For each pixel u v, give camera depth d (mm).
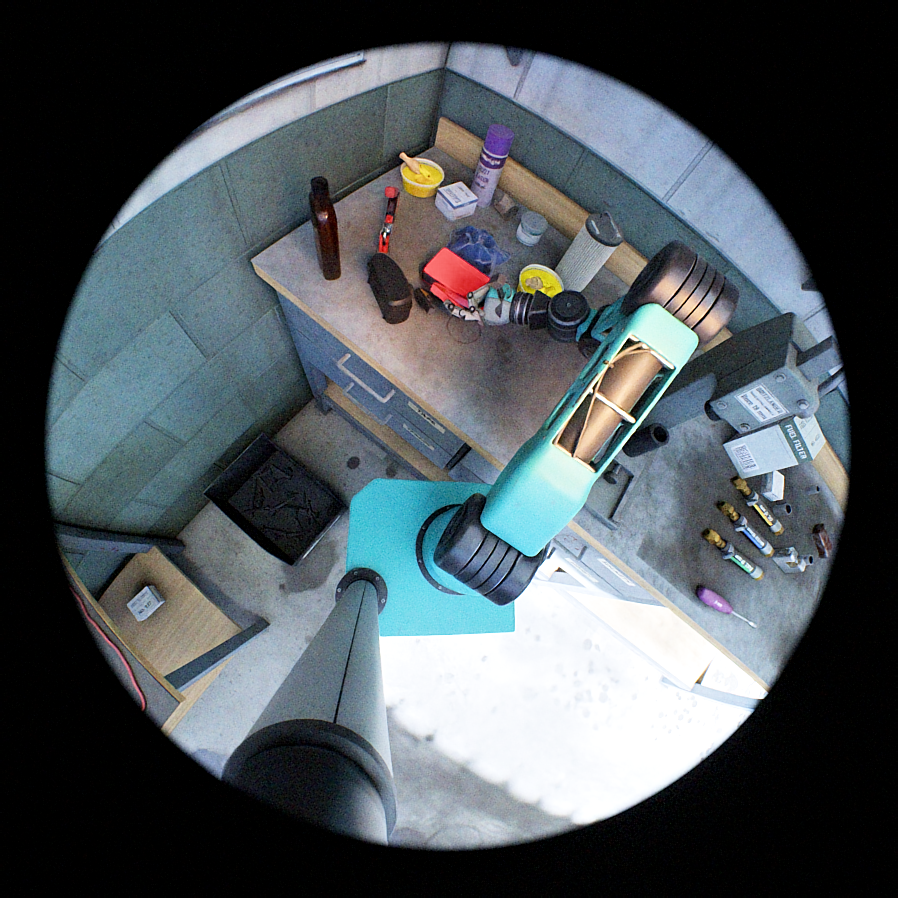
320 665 142
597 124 698
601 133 710
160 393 801
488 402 752
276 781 65
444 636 1422
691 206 713
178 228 565
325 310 737
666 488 784
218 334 848
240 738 1153
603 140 721
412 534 633
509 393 769
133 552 1002
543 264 905
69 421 597
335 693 115
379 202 857
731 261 745
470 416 734
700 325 339
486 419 740
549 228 954
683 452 824
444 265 782
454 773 1268
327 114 641
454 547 427
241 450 1349
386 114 769
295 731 85
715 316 330
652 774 1391
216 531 1357
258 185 646
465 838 1179
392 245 823
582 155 780
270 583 1347
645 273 367
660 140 643
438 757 1277
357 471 1544
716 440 860
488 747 1323
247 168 595
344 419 1599
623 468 729
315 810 57
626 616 1401
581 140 753
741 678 1622
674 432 835
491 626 615
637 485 737
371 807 71
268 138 580
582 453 397
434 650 1398
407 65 677
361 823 61
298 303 756
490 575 430
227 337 884
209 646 1043
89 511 796
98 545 819
